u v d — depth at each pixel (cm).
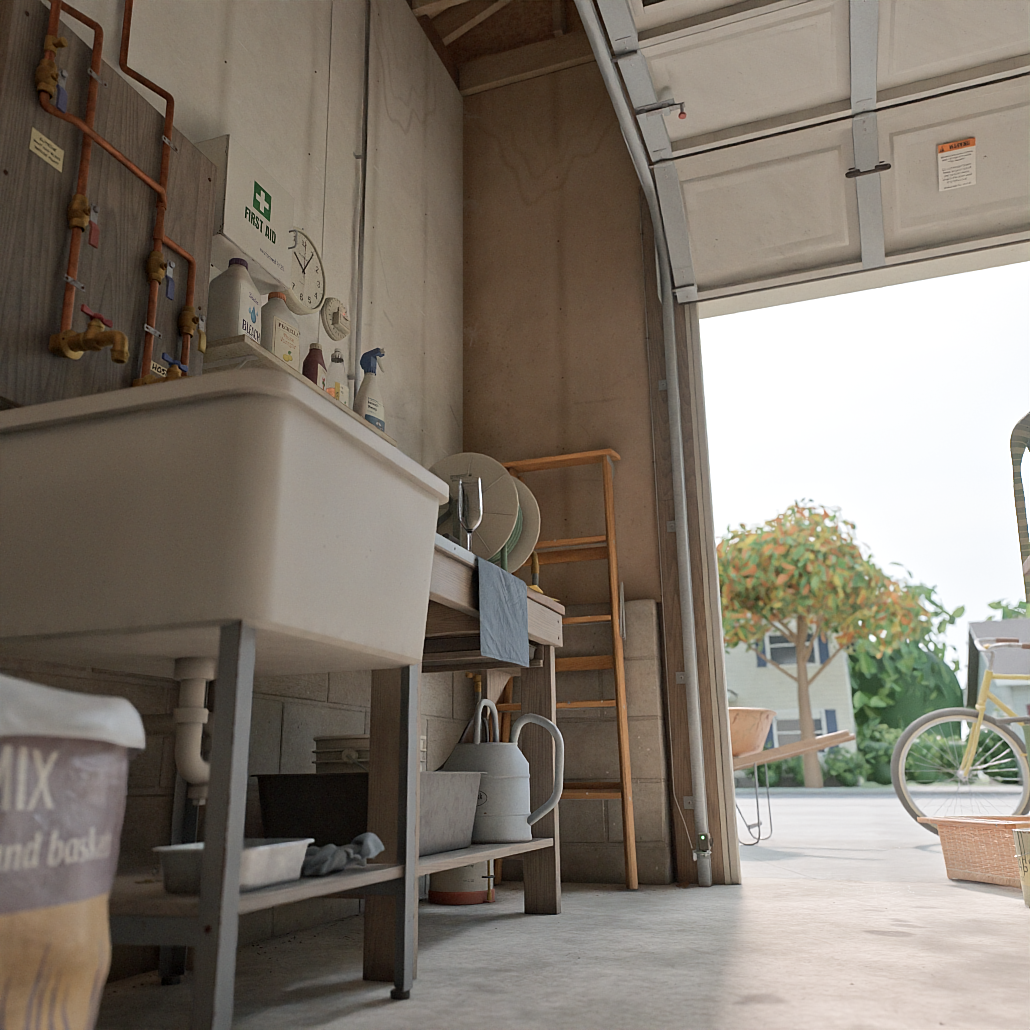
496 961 178.8
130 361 182.0
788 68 293.4
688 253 344.9
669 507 338.4
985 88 296.9
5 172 158.6
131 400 128.5
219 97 244.0
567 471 359.9
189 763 145.4
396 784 170.7
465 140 416.5
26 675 156.7
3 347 154.4
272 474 123.5
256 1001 150.0
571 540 331.5
